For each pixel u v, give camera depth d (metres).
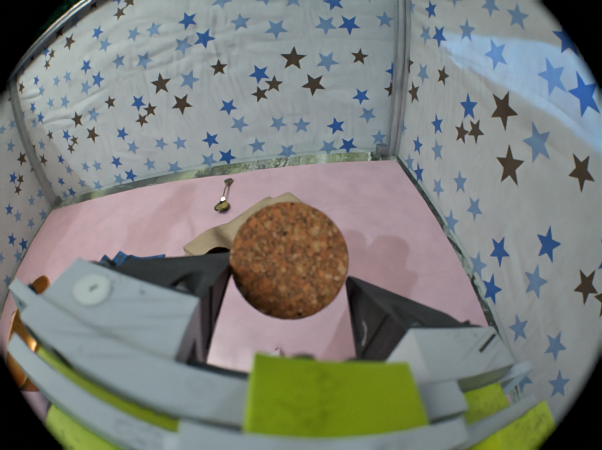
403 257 0.399
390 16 0.405
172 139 0.584
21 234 0.433
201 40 0.421
